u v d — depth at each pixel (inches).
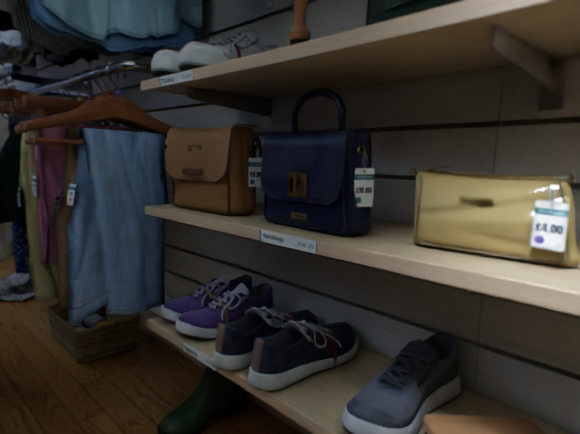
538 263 21.60
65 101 47.93
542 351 28.64
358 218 27.45
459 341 32.60
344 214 27.06
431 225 24.14
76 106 48.77
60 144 44.96
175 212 38.46
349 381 32.87
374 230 30.48
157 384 55.16
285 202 31.17
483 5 18.44
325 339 34.46
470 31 21.04
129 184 46.07
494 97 29.42
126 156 45.61
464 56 26.03
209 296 44.45
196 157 37.80
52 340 67.74
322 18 39.43
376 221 34.92
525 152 28.34
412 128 34.37
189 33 49.74
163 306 43.27
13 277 87.80
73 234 43.35
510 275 19.22
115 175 44.93
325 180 27.58
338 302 40.82
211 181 36.50
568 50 24.66
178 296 62.94
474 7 18.70
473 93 30.37
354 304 40.05
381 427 24.96
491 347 31.41
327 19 39.03
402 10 23.13
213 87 38.86
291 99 43.07
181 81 35.75
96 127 50.42
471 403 30.46
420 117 33.31
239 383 33.50
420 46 23.79
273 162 31.56
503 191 22.40
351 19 37.18
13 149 49.84
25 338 68.40
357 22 36.77
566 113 26.61
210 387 47.26
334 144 26.94
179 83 36.26
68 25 41.15
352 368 34.89
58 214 43.92
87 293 44.81
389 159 35.55
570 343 27.48
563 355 27.81
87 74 48.73
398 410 26.11
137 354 63.27
